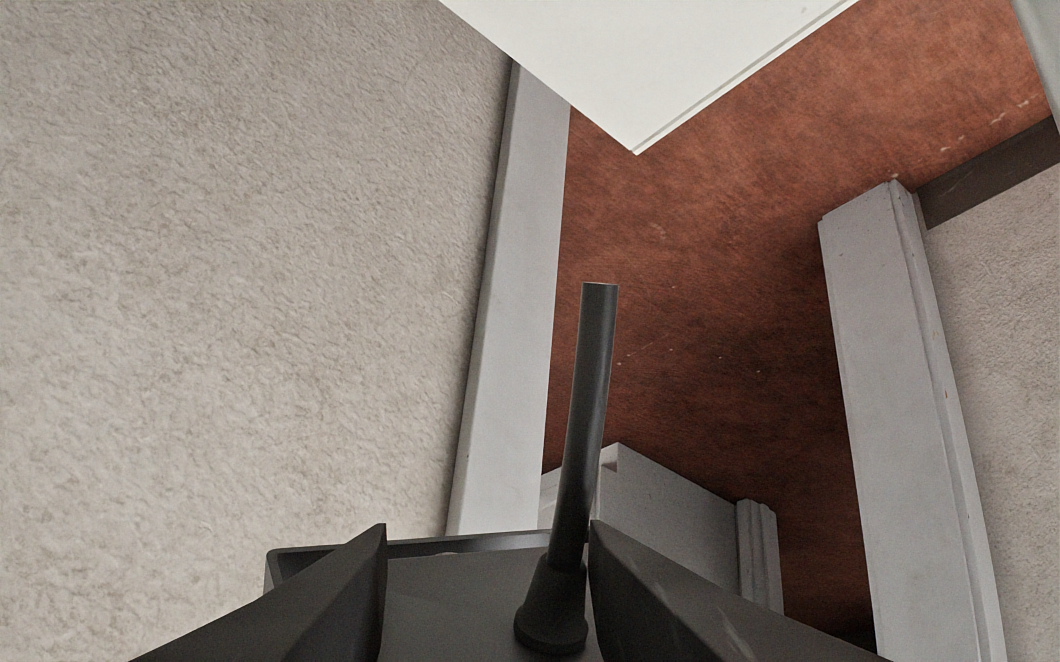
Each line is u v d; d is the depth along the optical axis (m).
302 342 0.640
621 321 2.117
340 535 0.597
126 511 0.510
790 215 1.790
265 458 0.583
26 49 0.581
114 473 0.514
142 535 0.510
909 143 1.616
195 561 0.525
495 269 0.790
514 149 0.884
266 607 0.109
